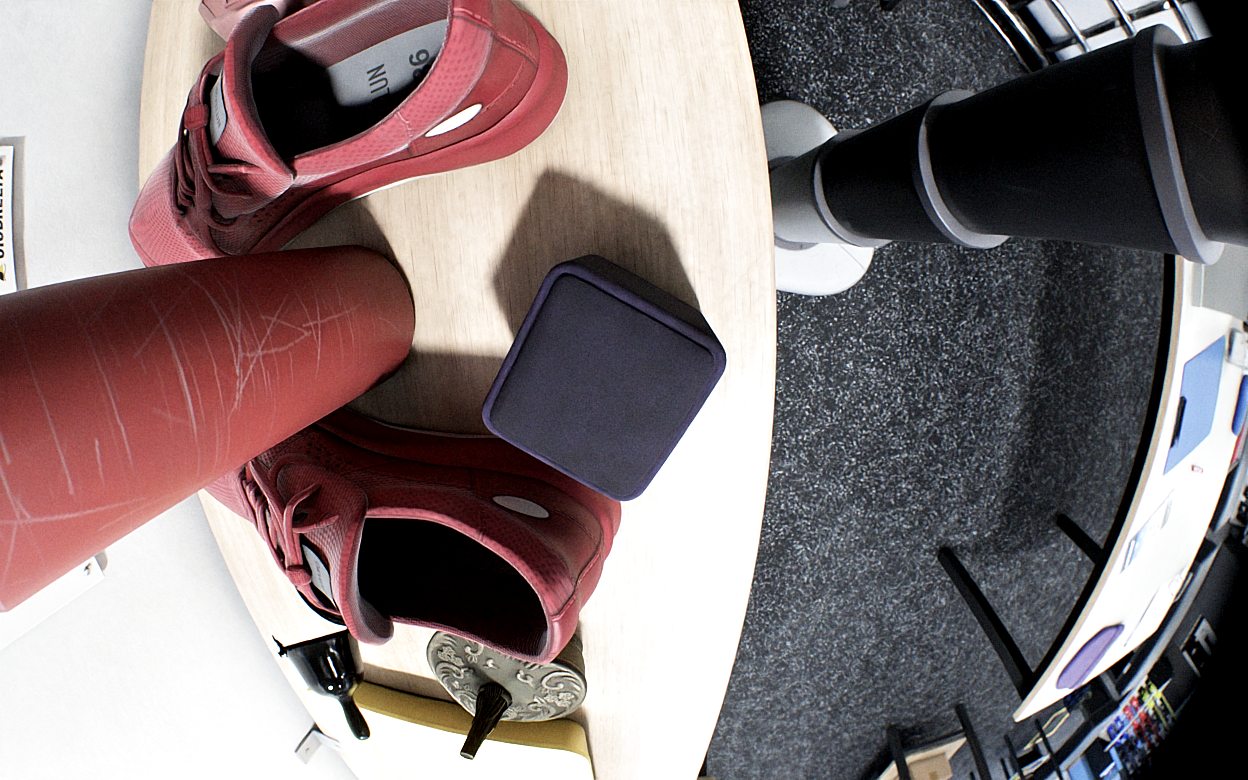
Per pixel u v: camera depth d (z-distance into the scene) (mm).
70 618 166
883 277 983
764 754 1437
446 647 214
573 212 182
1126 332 672
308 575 150
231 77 101
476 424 214
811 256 804
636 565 211
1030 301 836
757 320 173
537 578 130
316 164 131
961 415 979
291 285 138
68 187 197
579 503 174
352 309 162
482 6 100
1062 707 877
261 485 167
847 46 862
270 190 140
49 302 64
